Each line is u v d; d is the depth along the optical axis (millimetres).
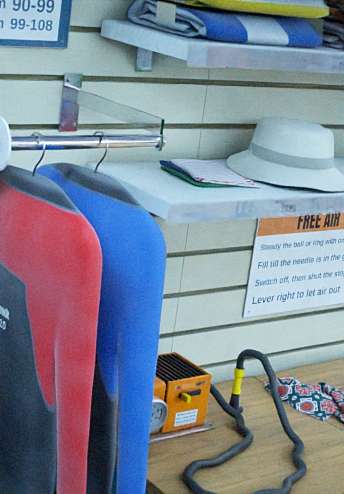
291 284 2664
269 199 2109
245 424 2386
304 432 2382
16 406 1801
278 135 2226
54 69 2067
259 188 2166
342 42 2194
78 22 2065
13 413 1810
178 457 2191
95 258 1612
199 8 2049
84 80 2132
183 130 2310
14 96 2033
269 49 1986
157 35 1944
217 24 1924
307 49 2057
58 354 1701
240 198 2061
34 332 1735
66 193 1837
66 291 1656
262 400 2526
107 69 2142
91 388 1672
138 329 1739
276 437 2340
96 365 1825
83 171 1834
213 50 1907
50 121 2100
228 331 2590
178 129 2301
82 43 2086
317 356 2825
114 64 2148
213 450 2242
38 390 1752
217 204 2030
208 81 2325
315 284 2719
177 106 2279
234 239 2505
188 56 1877
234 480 2124
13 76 2032
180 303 2465
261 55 1979
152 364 1738
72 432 1700
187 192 2048
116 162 2216
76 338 1661
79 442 1695
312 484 2147
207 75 2302
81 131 2152
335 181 2237
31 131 2081
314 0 2060
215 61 1918
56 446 1796
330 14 2192
